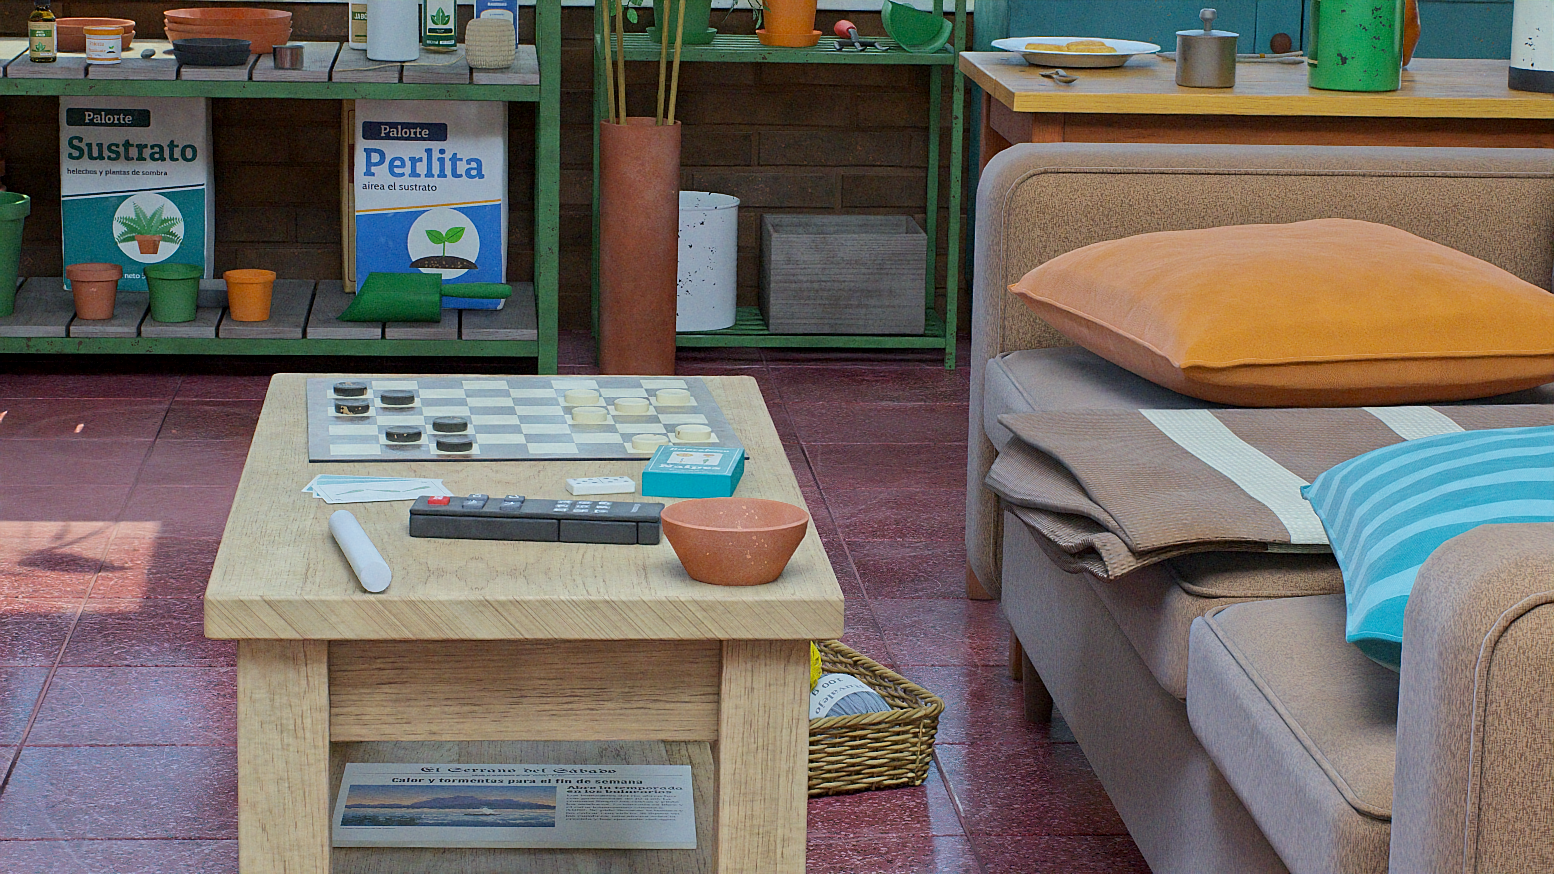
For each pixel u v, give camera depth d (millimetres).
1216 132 3793
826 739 3486
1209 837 2571
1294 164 3574
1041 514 2748
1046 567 3312
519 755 3082
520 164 5954
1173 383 3106
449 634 2356
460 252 5617
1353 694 2249
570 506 2527
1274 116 3795
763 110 5964
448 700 2407
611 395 3034
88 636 3985
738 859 2425
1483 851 1879
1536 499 2199
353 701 2401
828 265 5714
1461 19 5587
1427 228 3571
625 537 2505
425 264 5622
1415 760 1932
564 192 5963
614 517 2503
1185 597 2567
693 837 2850
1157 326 3114
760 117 5966
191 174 5699
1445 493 2238
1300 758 2174
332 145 5916
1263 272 3127
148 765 3511
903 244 5718
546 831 2857
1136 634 2695
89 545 4412
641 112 5946
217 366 5609
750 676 2400
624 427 2900
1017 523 3491
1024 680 3729
